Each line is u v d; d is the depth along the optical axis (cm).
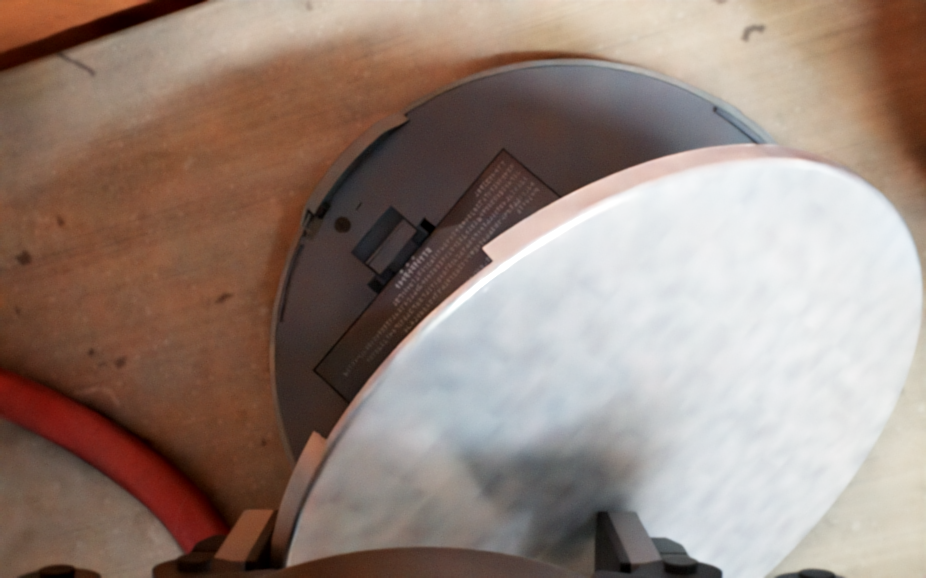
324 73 32.9
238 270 33.3
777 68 30.4
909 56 29.7
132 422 33.8
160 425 33.6
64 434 32.9
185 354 33.5
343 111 32.8
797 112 30.2
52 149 34.6
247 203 33.3
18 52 37.7
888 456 29.4
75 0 35.1
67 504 34.1
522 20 31.8
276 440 32.8
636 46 31.1
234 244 33.3
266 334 33.0
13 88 35.0
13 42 36.9
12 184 34.8
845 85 30.0
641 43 31.1
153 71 34.0
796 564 29.8
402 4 32.5
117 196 34.1
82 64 34.5
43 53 38.2
